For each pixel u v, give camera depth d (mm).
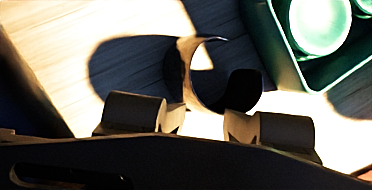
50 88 291
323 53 325
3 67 221
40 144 115
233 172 114
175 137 113
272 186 115
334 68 343
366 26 380
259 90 299
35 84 236
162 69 317
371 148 402
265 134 153
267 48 326
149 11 311
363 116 394
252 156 113
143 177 116
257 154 113
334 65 348
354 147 394
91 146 114
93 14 296
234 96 329
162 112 160
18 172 133
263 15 306
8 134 136
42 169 133
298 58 344
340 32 329
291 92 339
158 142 113
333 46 328
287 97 362
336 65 346
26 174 133
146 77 315
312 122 156
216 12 330
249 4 316
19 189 118
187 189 116
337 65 345
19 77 226
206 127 337
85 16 295
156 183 116
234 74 333
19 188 118
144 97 158
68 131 243
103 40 301
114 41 304
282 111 361
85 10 294
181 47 288
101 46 301
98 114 305
